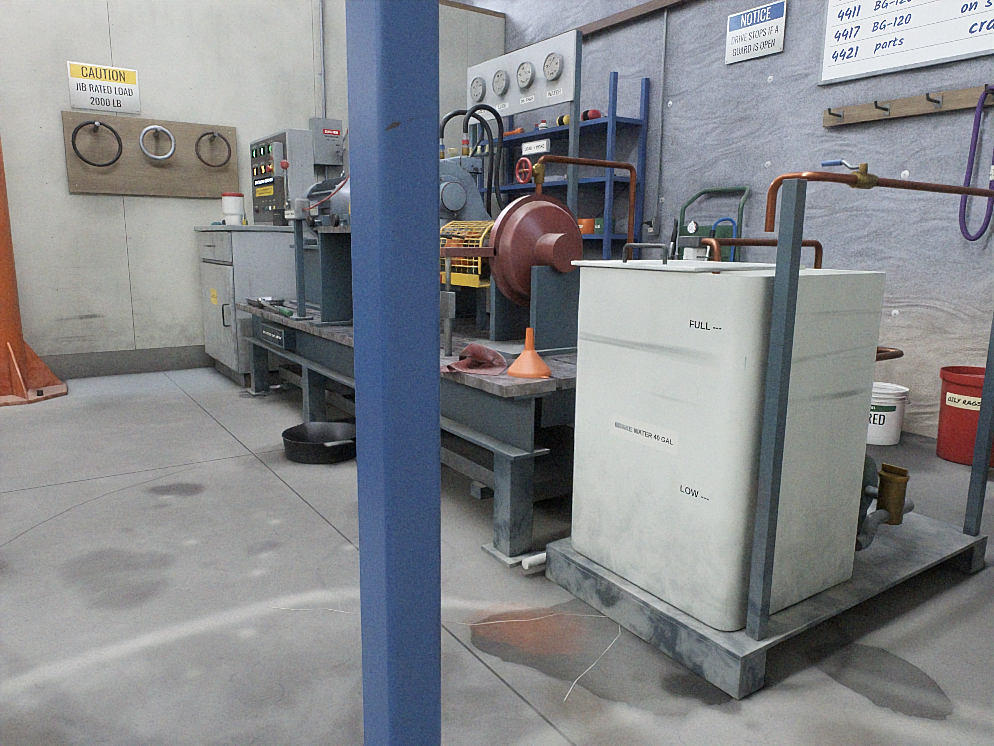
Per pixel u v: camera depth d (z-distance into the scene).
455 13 5.319
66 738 1.231
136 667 1.435
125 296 4.383
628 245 1.573
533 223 2.245
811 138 3.567
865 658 1.497
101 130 4.158
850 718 1.307
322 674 1.419
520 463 1.891
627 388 1.567
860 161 3.370
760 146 3.810
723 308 1.334
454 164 2.794
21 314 4.098
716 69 3.989
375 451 0.335
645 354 1.512
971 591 1.792
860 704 1.347
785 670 1.451
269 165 4.270
